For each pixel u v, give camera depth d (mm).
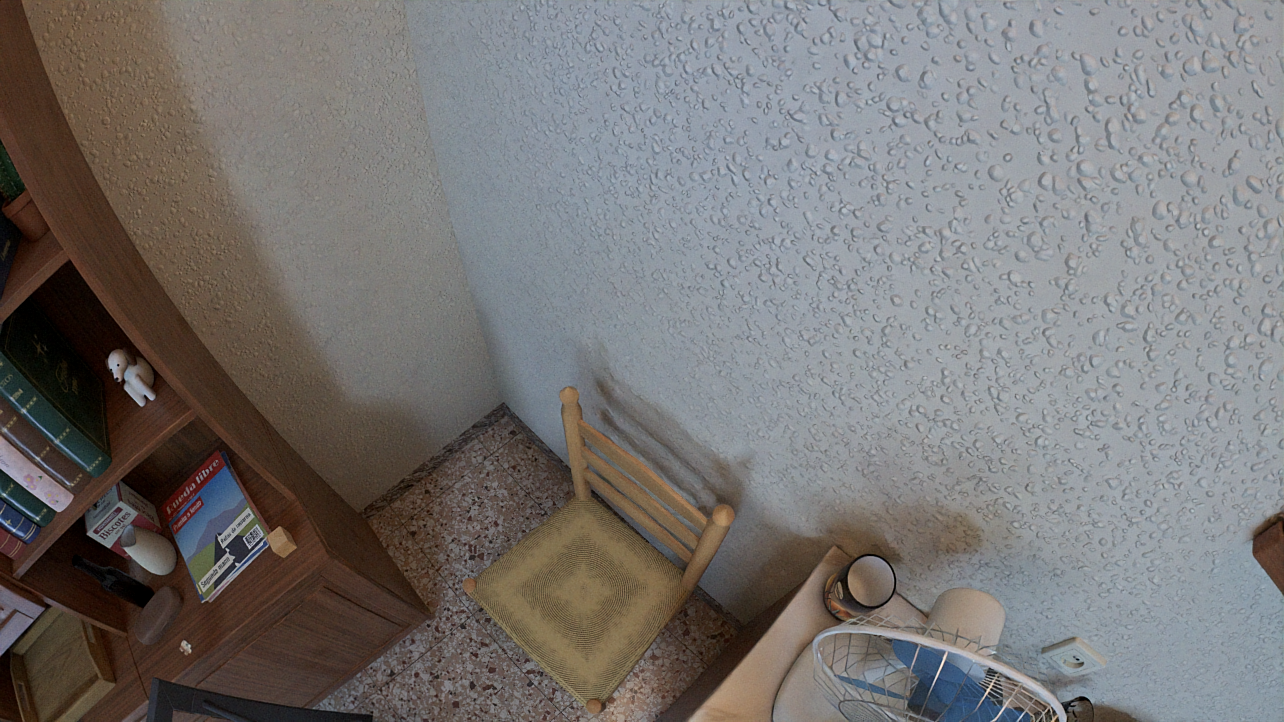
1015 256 334
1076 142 248
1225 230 173
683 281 688
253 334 937
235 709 630
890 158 379
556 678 945
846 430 606
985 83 280
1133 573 335
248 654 772
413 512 1610
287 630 840
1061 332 328
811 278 522
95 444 514
